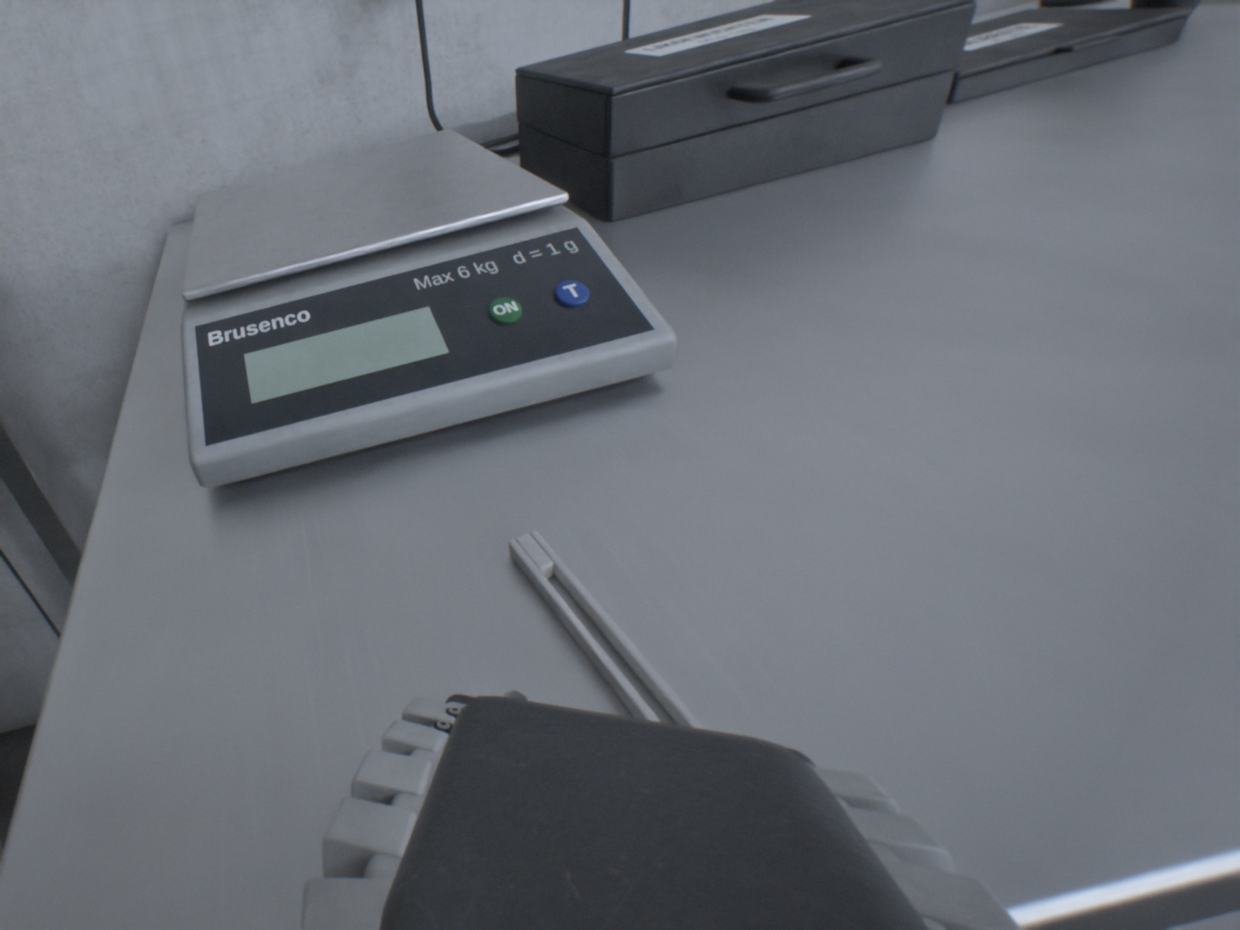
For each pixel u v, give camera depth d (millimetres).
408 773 93
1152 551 175
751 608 186
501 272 308
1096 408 219
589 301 287
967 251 314
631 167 417
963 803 139
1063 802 135
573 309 286
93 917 157
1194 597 163
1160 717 144
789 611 183
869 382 253
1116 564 174
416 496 255
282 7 596
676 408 265
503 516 236
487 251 319
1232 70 423
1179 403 213
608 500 232
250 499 276
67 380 766
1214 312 244
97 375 767
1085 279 277
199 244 390
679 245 386
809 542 200
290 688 197
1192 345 233
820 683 165
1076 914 122
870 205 376
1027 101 455
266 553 247
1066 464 203
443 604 210
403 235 328
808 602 184
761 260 350
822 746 153
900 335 273
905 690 159
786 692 165
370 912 67
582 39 645
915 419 232
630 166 416
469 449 272
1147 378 225
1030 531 187
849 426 236
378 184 414
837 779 89
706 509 219
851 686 163
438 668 191
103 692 210
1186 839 127
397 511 250
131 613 236
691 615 188
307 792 170
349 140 666
